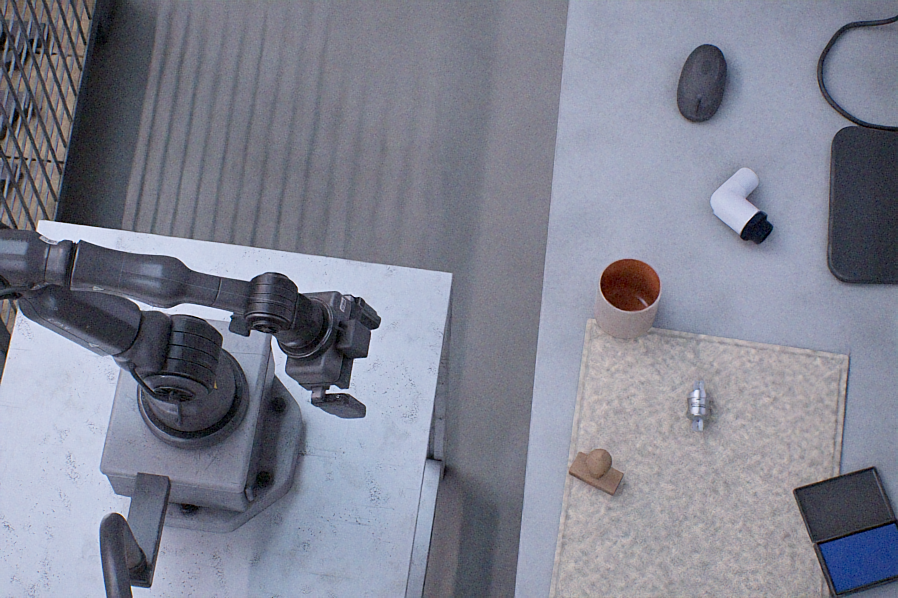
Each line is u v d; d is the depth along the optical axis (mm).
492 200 3704
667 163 2762
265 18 3835
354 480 2630
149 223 3679
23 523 2603
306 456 2641
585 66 2815
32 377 2675
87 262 2103
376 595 2575
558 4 3854
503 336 3608
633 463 2602
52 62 3640
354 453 2643
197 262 2738
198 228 3676
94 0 3680
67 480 2625
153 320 2291
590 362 2652
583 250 2714
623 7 2850
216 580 2579
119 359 2298
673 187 2749
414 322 2711
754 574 2551
